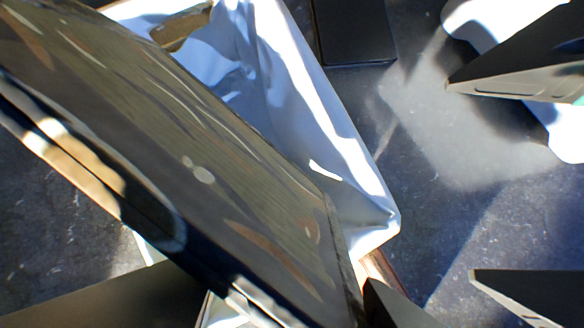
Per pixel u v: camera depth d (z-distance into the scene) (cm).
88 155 7.0
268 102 30.1
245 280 7.5
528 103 37.9
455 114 39.2
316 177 30.2
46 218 33.5
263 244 9.0
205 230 7.5
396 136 38.1
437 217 36.6
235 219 9.0
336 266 11.8
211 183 9.8
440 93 39.6
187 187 8.5
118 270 33.1
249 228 9.2
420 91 39.5
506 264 36.4
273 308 7.6
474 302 35.3
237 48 29.4
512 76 13.8
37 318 5.5
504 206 37.7
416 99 39.2
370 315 9.7
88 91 8.8
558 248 37.2
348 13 39.2
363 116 38.3
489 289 11.2
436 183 37.4
